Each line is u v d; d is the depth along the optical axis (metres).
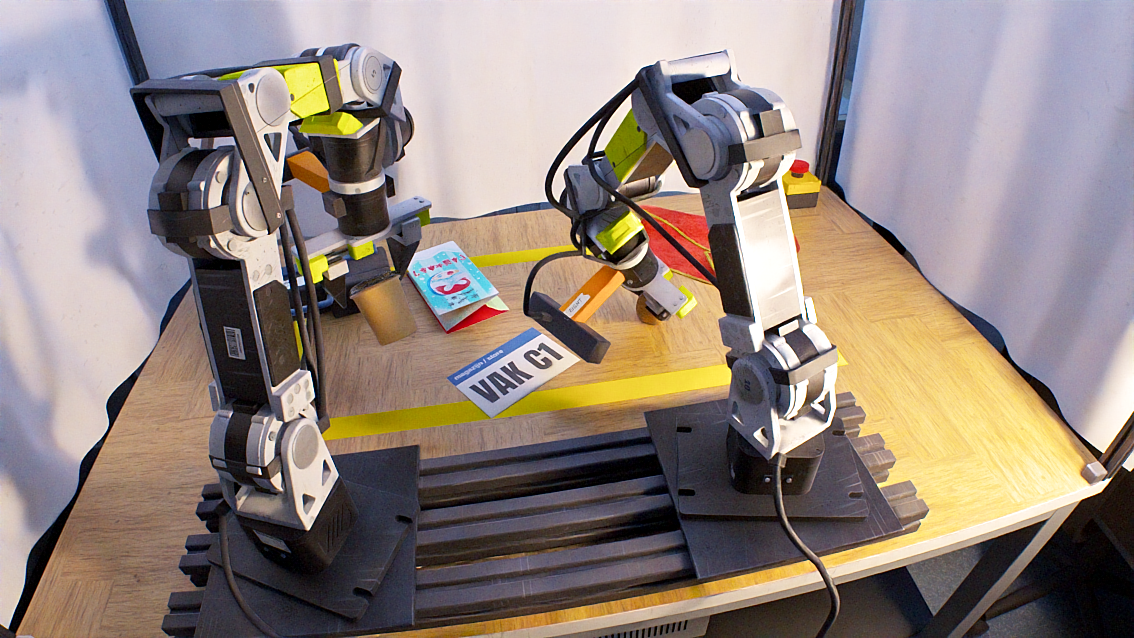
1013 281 0.757
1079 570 1.049
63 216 0.676
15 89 0.583
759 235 0.473
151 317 0.872
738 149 0.427
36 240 0.638
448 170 1.076
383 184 0.593
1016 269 0.748
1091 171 0.582
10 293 0.566
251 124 0.370
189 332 0.887
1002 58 0.676
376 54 0.524
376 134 0.563
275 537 0.471
